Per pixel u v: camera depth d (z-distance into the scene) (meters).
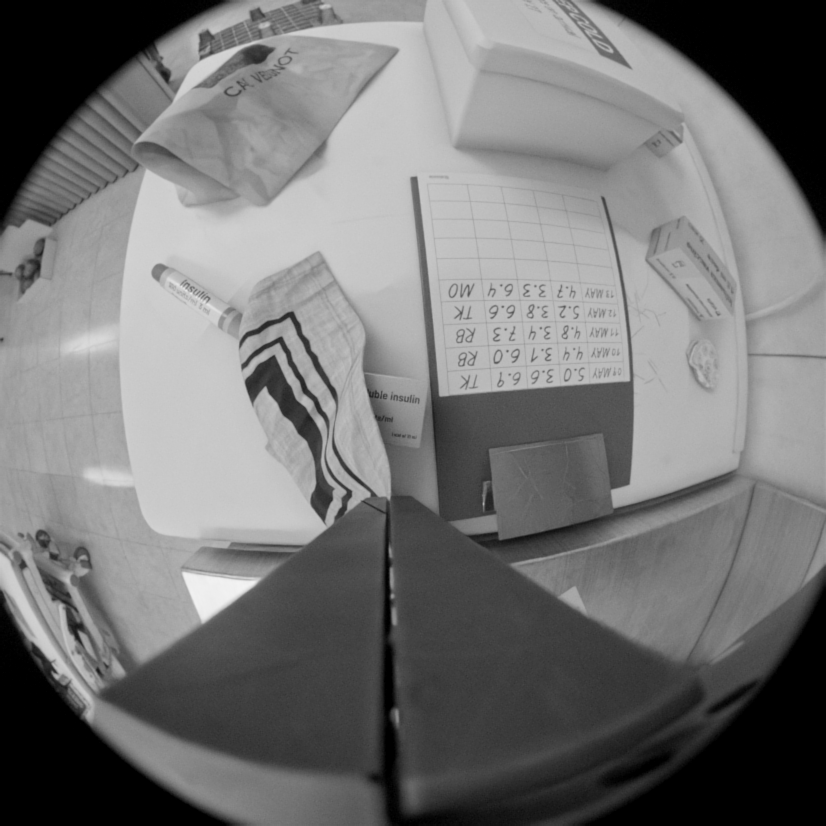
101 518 1.022
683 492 0.251
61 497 0.989
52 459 0.963
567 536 0.218
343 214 0.190
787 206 0.104
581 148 0.168
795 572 0.120
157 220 0.176
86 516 1.014
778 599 0.132
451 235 0.193
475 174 0.188
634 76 0.082
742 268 0.211
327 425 0.167
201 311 0.176
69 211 0.804
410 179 0.187
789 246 0.126
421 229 0.192
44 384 0.917
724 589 0.227
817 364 0.124
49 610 0.572
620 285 0.205
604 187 0.197
